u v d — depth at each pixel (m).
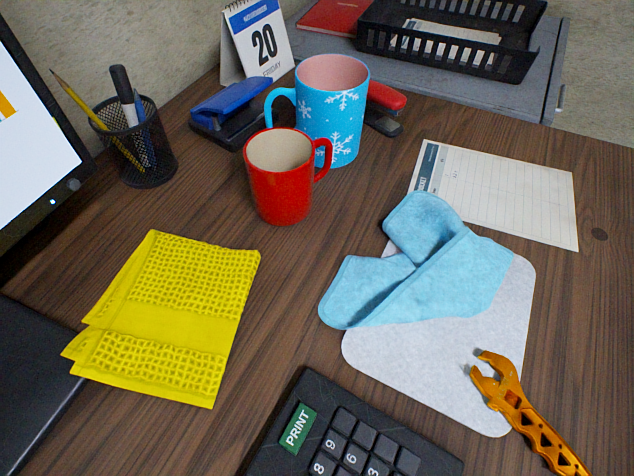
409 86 0.673
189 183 0.494
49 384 0.320
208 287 0.381
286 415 0.301
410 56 0.714
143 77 0.559
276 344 0.354
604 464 0.291
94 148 0.529
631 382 0.329
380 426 0.295
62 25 0.428
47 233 0.444
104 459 0.297
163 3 0.541
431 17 0.847
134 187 0.485
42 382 0.322
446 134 0.552
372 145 0.538
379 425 0.295
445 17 0.845
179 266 0.398
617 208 0.456
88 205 0.471
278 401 0.322
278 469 0.278
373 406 0.306
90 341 0.337
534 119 0.608
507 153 0.523
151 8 0.526
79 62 0.463
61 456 0.299
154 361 0.336
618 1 0.807
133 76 0.542
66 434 0.308
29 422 0.302
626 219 0.445
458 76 0.692
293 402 0.307
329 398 0.309
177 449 0.301
